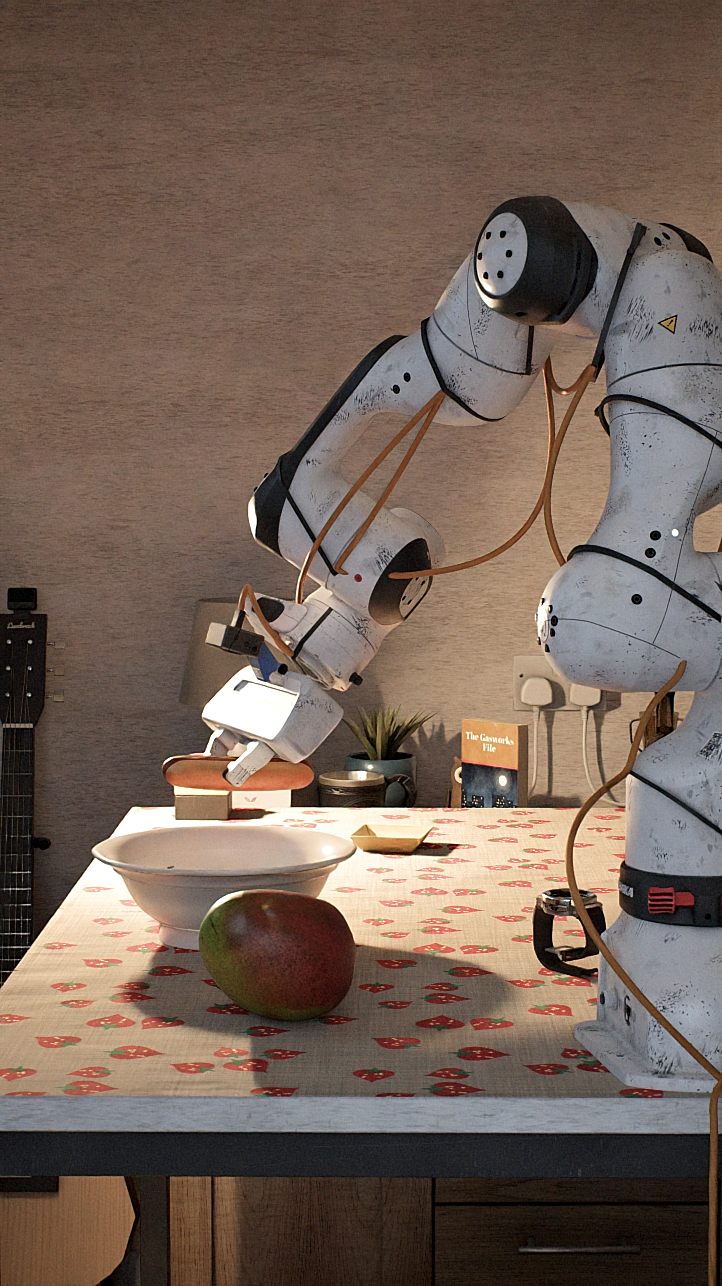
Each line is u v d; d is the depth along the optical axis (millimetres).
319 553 2091
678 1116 1608
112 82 3365
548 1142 1621
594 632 1674
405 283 3394
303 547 2097
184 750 3453
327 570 2094
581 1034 1754
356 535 2050
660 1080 1625
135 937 2135
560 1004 1878
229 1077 1660
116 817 3461
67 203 3380
